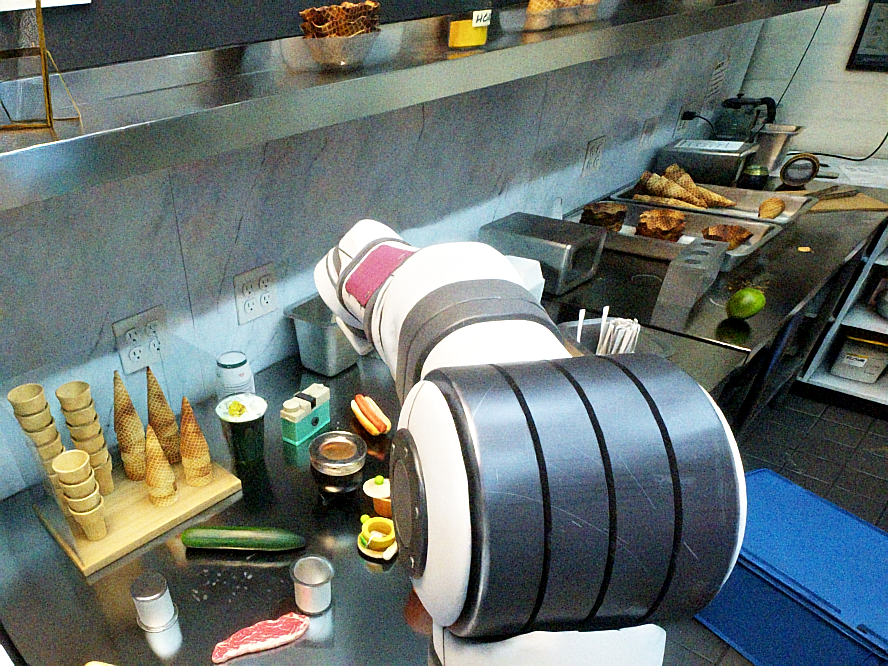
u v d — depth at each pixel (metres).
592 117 1.899
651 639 0.134
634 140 2.161
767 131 2.275
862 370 2.488
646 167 2.330
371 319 0.250
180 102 0.818
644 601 0.130
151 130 0.705
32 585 0.948
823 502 1.722
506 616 0.133
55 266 0.997
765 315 1.431
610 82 1.877
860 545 1.588
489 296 0.183
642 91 2.038
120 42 0.919
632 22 1.282
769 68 2.517
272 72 1.049
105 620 0.881
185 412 0.995
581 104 1.823
